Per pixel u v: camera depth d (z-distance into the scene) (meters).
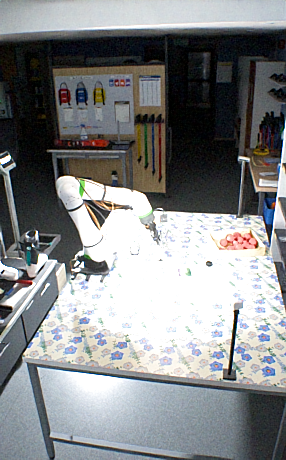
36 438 2.406
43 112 10.128
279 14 2.516
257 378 1.728
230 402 2.604
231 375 1.737
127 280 2.506
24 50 9.554
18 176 7.457
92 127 5.863
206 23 2.701
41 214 5.709
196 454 2.047
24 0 2.786
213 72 13.846
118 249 2.888
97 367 1.840
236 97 9.055
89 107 5.740
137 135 5.537
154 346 1.948
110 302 2.299
